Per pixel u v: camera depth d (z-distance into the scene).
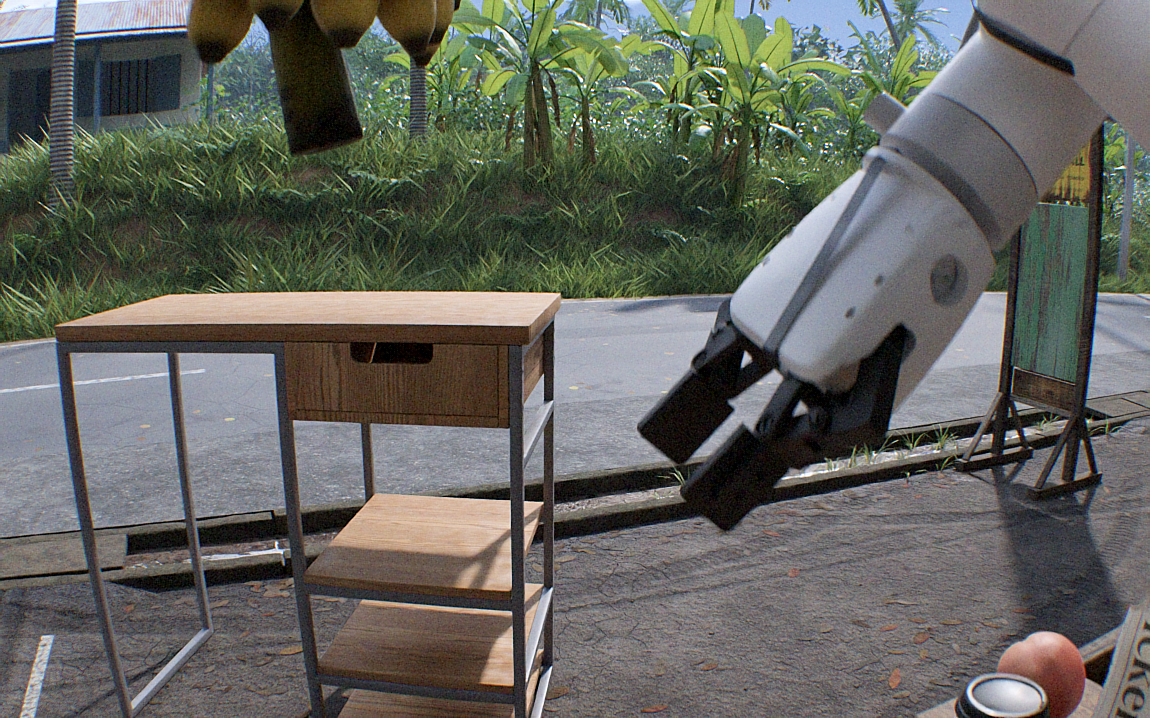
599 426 4.354
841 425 0.322
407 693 1.733
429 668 1.762
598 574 2.834
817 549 3.018
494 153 11.912
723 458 0.353
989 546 2.986
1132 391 5.382
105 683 2.012
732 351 0.404
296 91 0.384
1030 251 3.649
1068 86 0.316
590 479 3.575
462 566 1.752
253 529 3.047
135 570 2.603
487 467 3.698
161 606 2.475
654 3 15.589
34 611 2.299
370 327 1.545
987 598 2.572
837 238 0.354
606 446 4.017
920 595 2.624
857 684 2.123
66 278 8.863
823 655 2.289
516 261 10.880
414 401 1.568
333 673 1.747
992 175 0.326
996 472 3.846
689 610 2.580
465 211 11.286
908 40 18.111
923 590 2.659
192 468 3.597
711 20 15.793
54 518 2.939
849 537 3.119
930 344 0.335
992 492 3.570
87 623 2.304
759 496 0.365
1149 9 0.238
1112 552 2.858
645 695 2.120
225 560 2.732
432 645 1.858
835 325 0.334
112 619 2.360
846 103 19.272
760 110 11.983
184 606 2.489
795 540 3.103
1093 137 3.176
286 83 0.386
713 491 0.356
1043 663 0.580
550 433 2.059
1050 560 2.829
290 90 0.386
